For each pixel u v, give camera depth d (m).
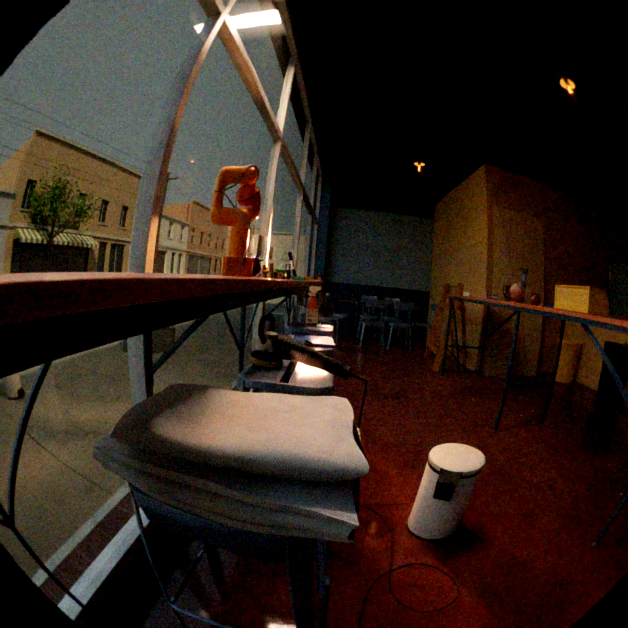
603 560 0.331
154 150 0.847
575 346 3.440
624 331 0.891
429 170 6.970
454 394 3.288
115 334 0.342
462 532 1.092
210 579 0.736
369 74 3.630
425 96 4.037
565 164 3.872
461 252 5.224
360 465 0.370
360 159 7.037
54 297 0.183
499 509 1.214
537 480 1.399
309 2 2.001
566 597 0.279
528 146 3.372
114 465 0.342
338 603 0.703
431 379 3.878
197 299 0.612
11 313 0.125
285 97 2.429
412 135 5.651
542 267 4.017
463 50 2.503
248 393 0.593
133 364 0.909
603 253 3.955
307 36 2.576
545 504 1.118
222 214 1.220
